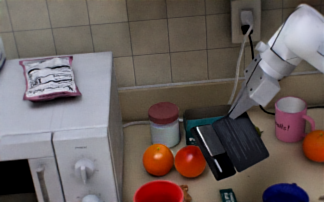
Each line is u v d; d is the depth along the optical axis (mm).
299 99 1590
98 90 1360
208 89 1683
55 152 1237
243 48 1632
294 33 1092
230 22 1588
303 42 1094
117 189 1340
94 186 1289
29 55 1613
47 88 1307
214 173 1199
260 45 1210
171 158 1489
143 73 1659
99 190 1296
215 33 1603
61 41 1595
